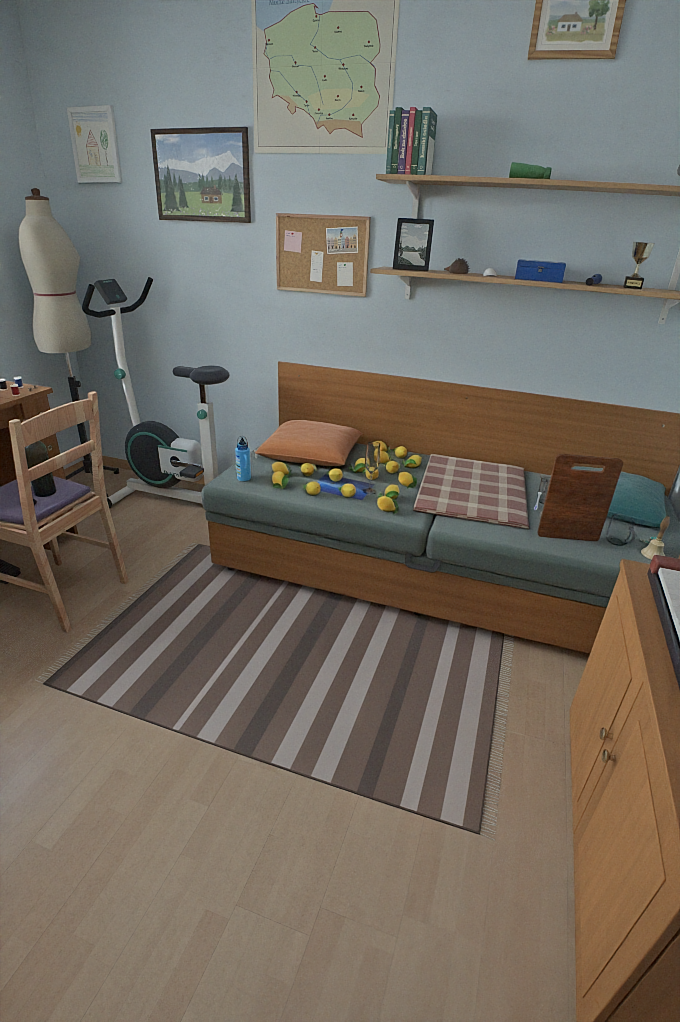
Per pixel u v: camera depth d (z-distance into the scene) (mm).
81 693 1784
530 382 2388
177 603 2229
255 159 2330
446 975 1141
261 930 1204
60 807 1436
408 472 2448
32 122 2552
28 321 2778
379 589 2184
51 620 2106
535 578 1912
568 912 1260
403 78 2023
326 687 1861
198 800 1478
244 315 2683
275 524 2185
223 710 1753
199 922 1212
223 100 2260
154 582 2359
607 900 1007
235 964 1143
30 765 1543
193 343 2848
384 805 1491
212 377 2491
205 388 2601
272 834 1404
